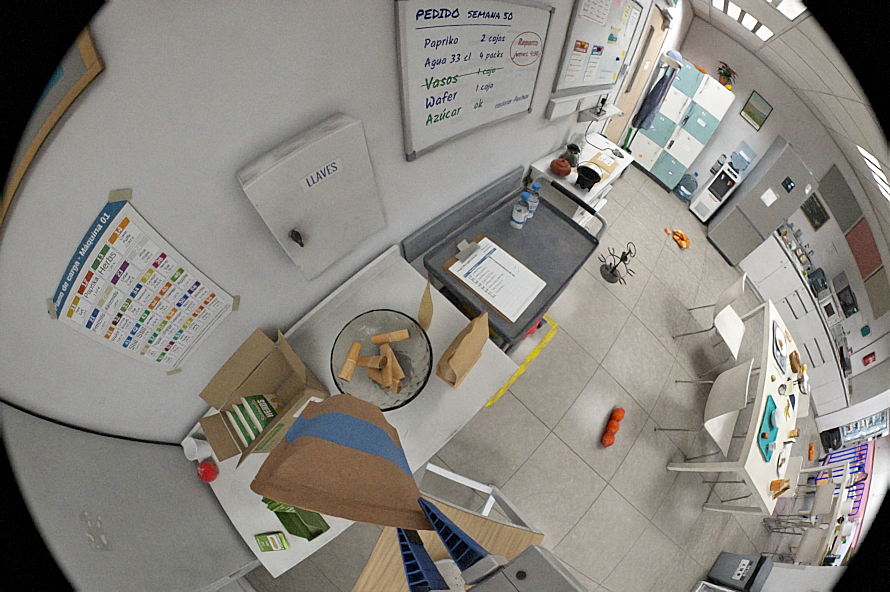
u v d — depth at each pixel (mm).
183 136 205
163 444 476
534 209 1030
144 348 327
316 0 179
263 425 544
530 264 980
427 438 689
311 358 760
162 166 203
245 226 427
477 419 1553
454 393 743
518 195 1135
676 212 2544
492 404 1592
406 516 188
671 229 2383
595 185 1159
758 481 653
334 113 401
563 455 1466
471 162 860
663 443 1470
